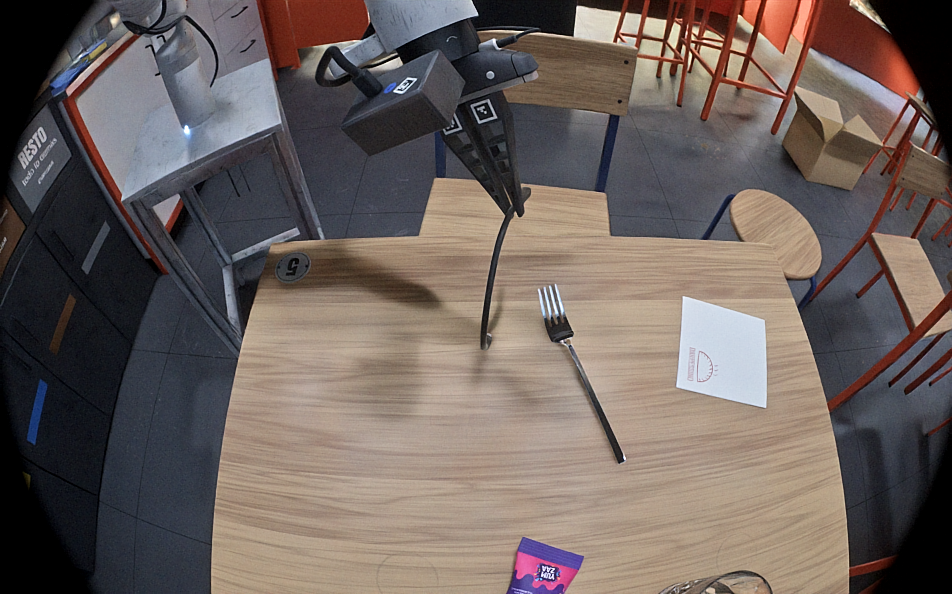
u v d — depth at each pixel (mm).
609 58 745
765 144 1965
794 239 958
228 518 351
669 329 476
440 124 244
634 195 1663
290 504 367
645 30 2758
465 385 441
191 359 1253
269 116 725
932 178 772
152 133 747
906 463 968
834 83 2835
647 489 379
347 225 1565
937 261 1572
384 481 386
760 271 525
